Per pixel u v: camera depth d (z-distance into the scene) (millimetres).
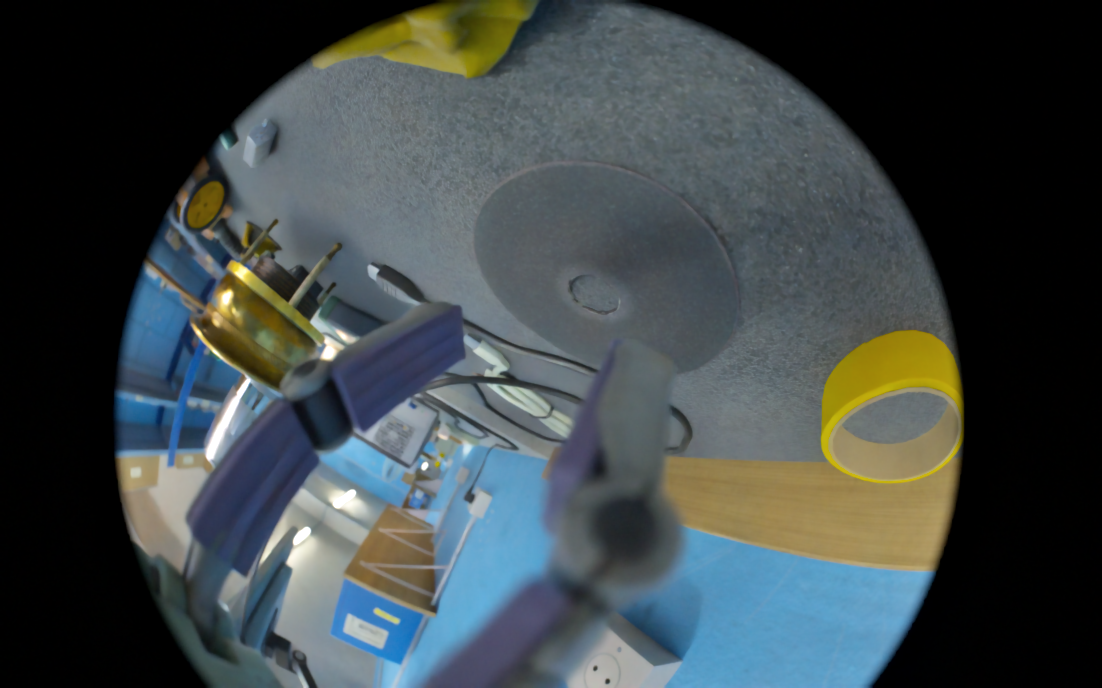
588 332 129
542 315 133
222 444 101
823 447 70
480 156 57
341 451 5135
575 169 53
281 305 112
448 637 515
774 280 52
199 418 804
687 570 189
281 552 306
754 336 75
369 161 62
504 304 138
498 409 418
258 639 127
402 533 1159
